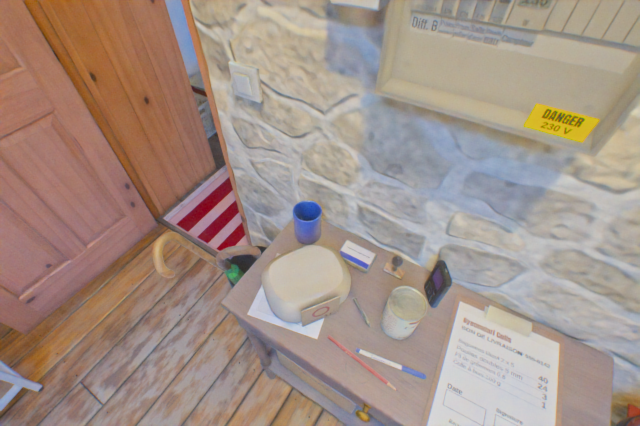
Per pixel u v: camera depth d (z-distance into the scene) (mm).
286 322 743
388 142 641
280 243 887
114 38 1347
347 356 691
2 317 1394
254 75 695
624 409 777
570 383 643
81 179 1428
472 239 687
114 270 1744
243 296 788
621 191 466
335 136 709
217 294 1637
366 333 721
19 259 1354
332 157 756
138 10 1382
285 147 828
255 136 863
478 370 660
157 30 1490
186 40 2401
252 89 726
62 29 1173
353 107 633
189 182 2088
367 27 511
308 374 1038
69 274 1576
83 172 1422
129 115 1547
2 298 1360
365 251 844
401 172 667
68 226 1478
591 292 610
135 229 1799
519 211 579
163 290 1659
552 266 619
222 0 626
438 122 553
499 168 548
